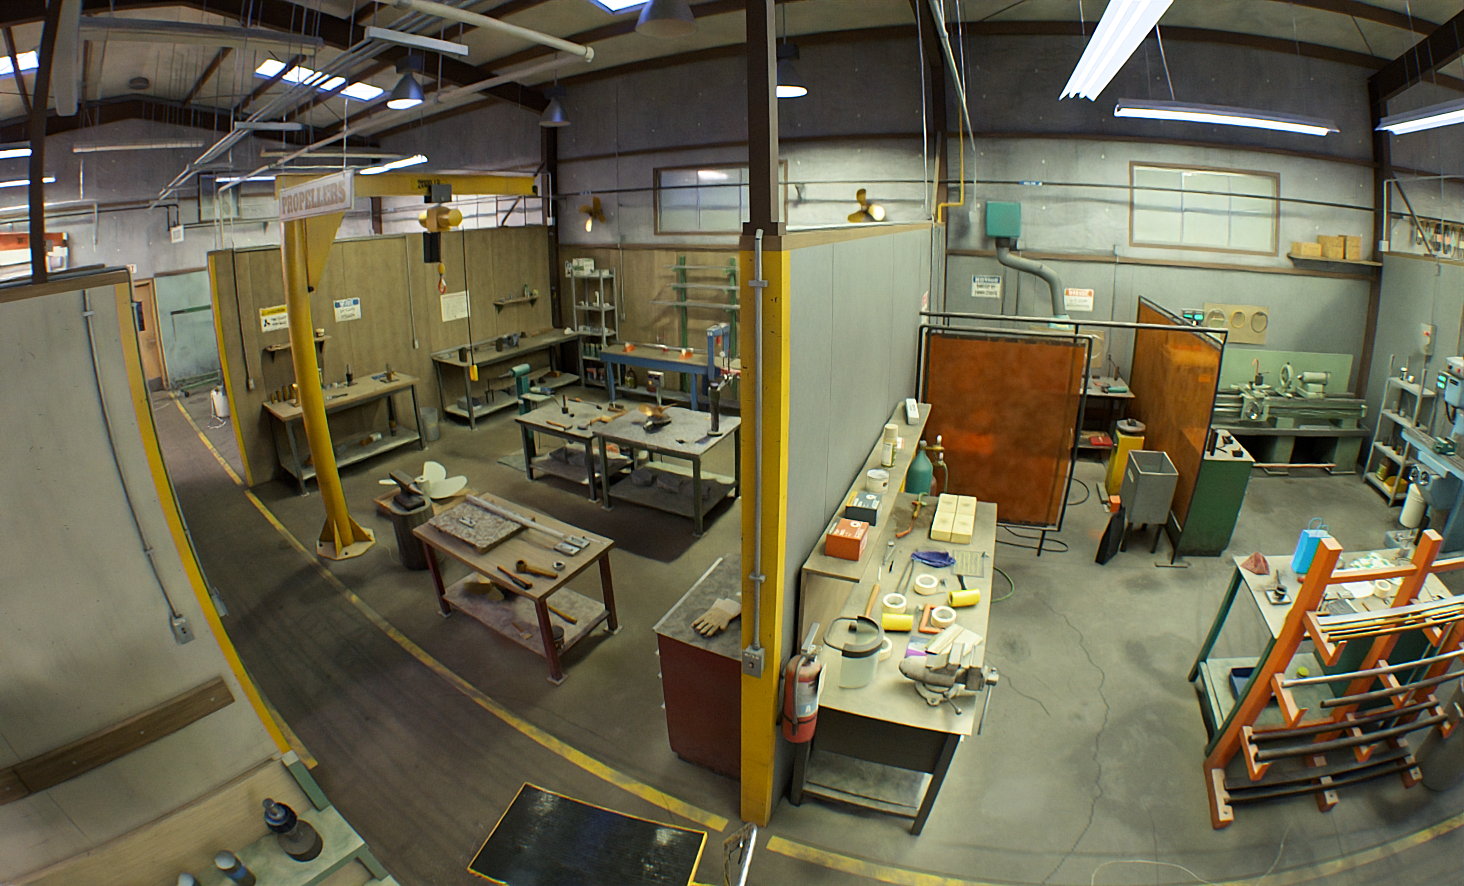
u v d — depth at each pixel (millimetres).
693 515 4543
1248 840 907
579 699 2627
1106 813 1461
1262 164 4423
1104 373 5687
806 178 7091
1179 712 1890
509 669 2808
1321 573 1198
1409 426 2620
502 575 2769
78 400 1015
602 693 2693
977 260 6259
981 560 2576
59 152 4811
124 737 811
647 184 8186
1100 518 4157
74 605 841
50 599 752
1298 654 1711
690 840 1313
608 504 4951
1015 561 3775
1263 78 4237
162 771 910
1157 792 1452
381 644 2807
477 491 5156
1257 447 4500
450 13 1262
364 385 5617
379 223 11737
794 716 1607
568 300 9190
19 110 3717
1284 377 4417
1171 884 921
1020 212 5674
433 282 6932
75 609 840
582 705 2581
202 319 7946
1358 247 3674
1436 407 2361
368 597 3262
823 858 1599
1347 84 3584
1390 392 3222
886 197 6661
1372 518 2682
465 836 1581
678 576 3932
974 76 5948
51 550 813
